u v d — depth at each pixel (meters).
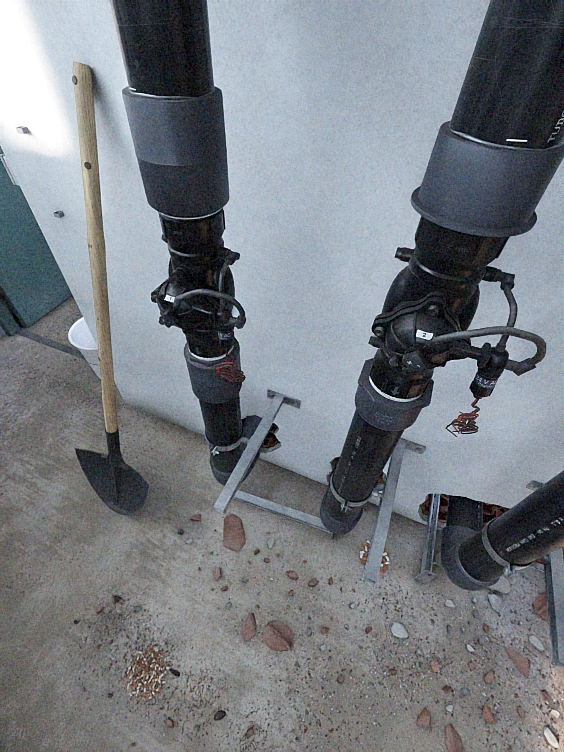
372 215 0.672
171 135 0.452
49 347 1.983
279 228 0.766
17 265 1.904
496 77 0.312
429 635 1.165
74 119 0.779
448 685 1.083
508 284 0.450
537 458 0.932
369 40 0.508
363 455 0.786
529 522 0.756
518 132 0.326
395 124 0.563
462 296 0.470
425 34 0.482
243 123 0.649
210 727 1.003
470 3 0.448
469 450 1.012
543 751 0.996
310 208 0.710
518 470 0.990
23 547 1.296
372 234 0.697
